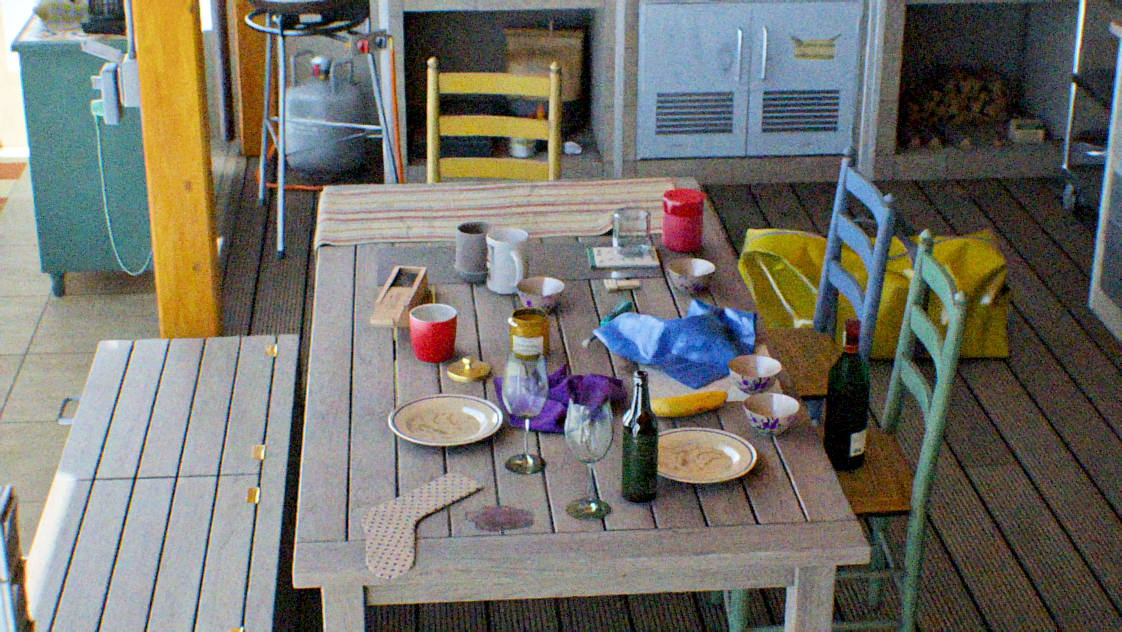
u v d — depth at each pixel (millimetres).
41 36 5504
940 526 4499
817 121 6739
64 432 4938
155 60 4260
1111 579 4271
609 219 4236
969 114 7137
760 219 6463
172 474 3771
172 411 4037
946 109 7115
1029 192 6738
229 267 6031
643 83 6614
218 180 6818
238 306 5734
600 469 3161
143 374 4210
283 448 3879
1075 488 4675
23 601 1925
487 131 5049
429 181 5085
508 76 4994
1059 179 6878
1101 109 6806
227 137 7069
